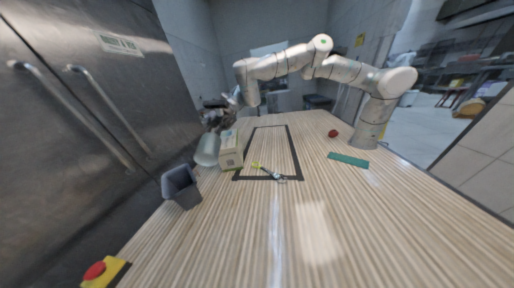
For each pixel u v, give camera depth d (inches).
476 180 27.82
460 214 12.98
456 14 137.45
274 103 132.51
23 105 12.61
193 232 16.42
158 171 28.07
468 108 79.51
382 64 56.51
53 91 13.51
